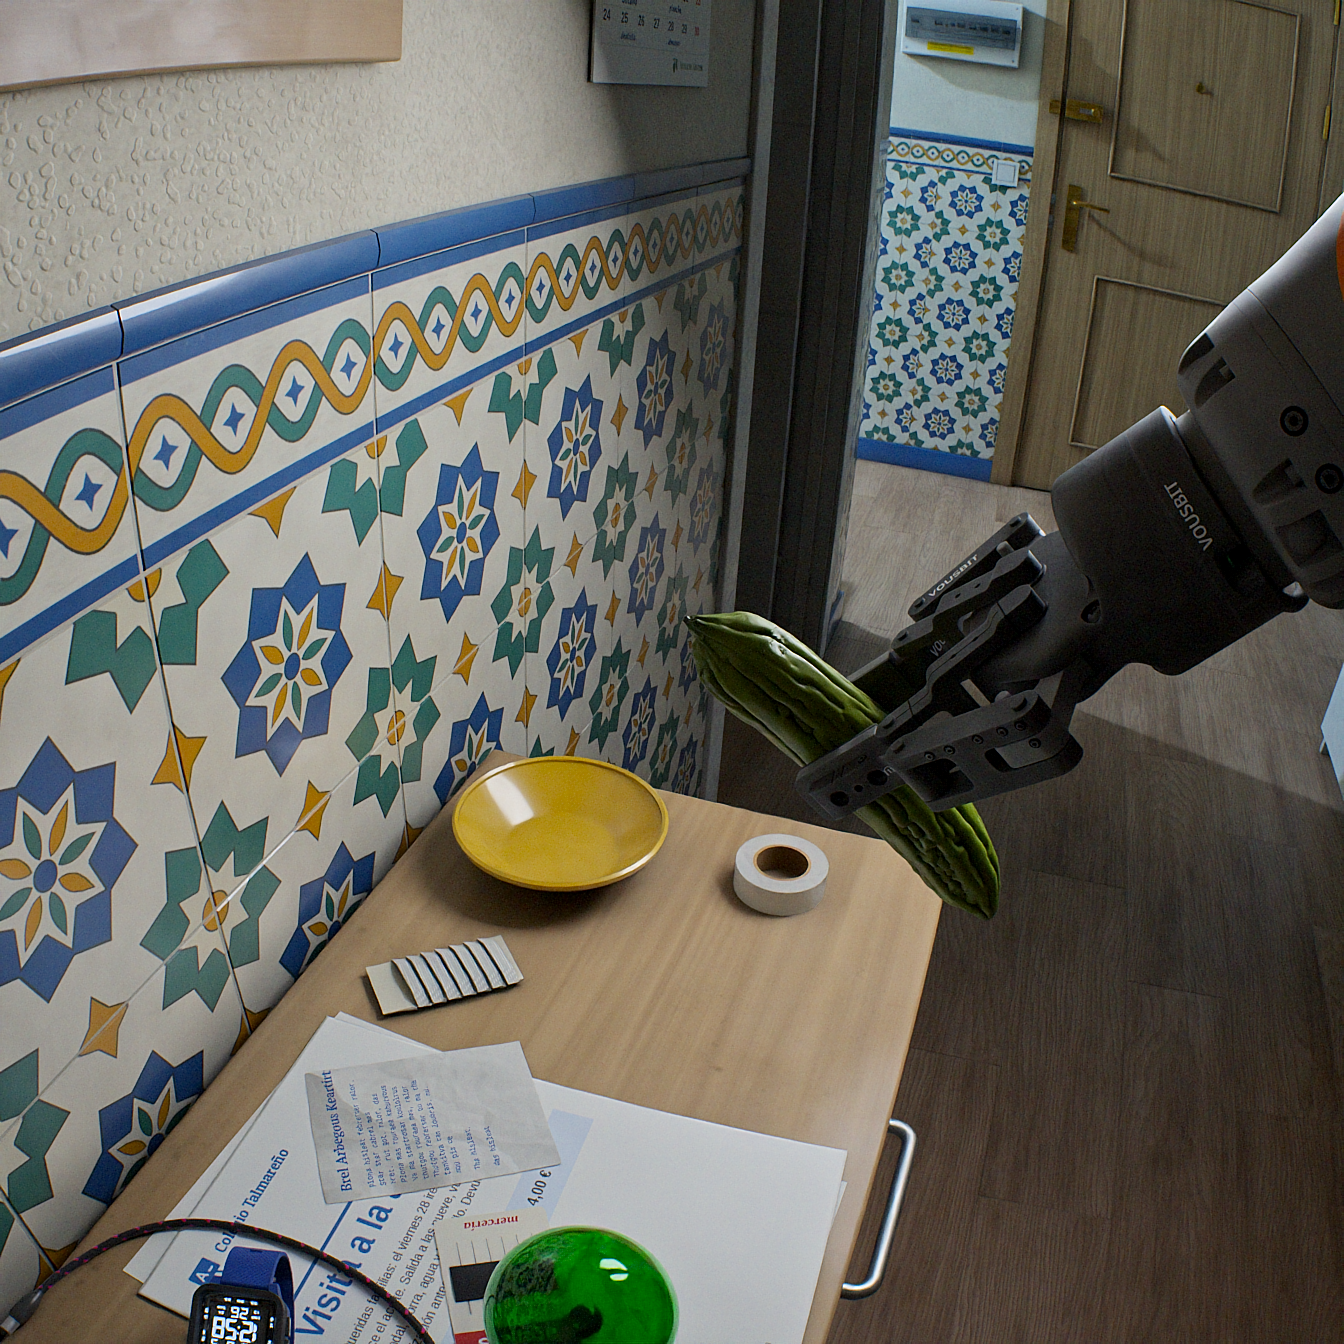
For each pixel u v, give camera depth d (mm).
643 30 837
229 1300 380
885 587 3003
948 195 3391
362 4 474
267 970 622
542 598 927
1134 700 2535
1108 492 308
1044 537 376
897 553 3209
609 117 831
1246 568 291
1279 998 1665
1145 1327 1145
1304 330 255
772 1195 514
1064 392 3574
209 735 533
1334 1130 1400
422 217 613
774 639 374
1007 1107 1494
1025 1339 1149
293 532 570
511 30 647
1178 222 3164
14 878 411
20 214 341
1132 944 1799
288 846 625
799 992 644
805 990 646
